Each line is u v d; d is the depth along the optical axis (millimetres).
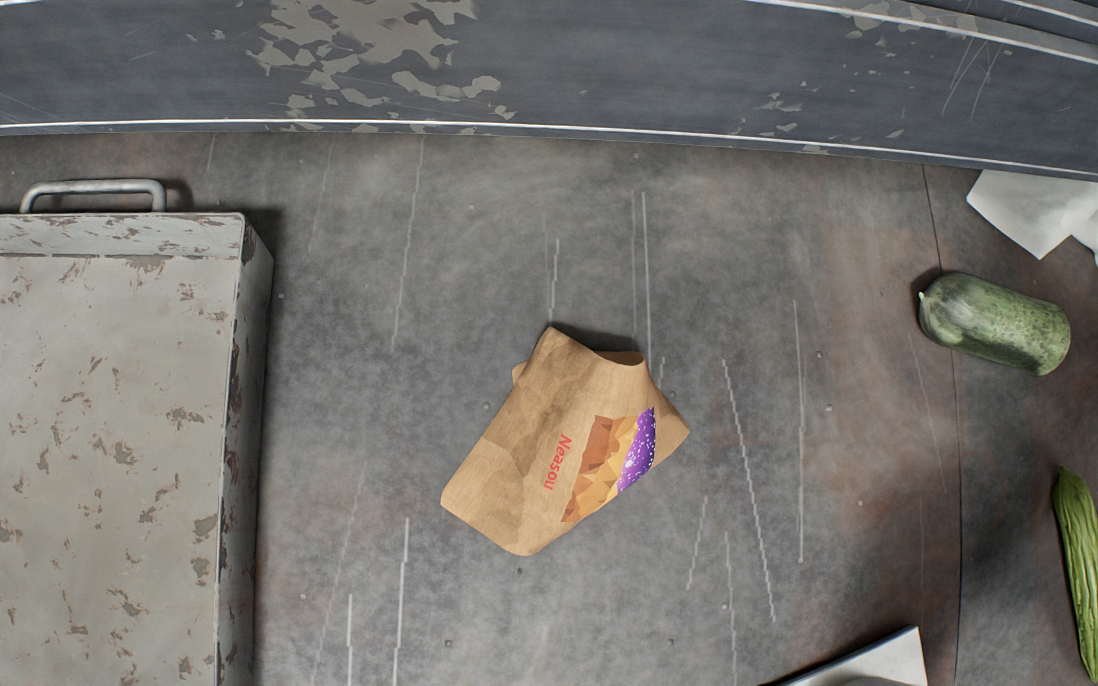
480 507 459
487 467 467
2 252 530
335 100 119
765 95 110
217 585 383
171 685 423
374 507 469
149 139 566
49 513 464
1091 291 499
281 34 103
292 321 513
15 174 560
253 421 469
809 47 98
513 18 98
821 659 419
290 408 492
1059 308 449
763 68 104
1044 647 400
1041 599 415
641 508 464
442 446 482
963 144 117
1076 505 411
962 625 416
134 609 442
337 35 103
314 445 484
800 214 531
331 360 503
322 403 493
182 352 504
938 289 468
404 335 508
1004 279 507
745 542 452
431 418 488
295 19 100
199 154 559
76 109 123
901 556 440
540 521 432
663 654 429
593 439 419
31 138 571
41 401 492
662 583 446
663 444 454
